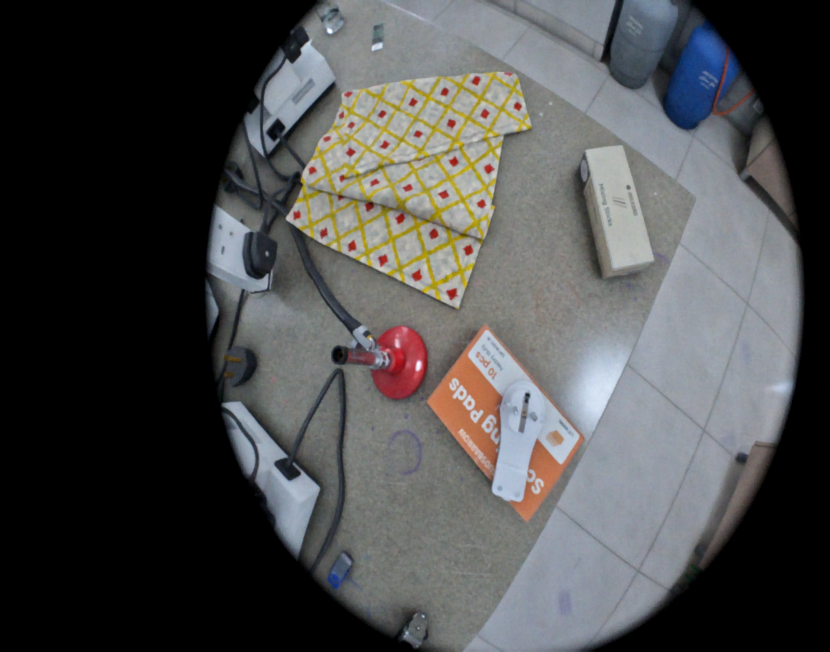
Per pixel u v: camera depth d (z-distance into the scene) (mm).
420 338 361
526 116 435
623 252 347
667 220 400
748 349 1181
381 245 393
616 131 1430
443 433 344
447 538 318
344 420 348
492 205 406
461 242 392
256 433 313
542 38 1582
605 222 356
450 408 280
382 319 376
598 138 431
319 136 443
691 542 1015
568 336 367
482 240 395
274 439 342
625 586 991
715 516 1032
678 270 1266
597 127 435
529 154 425
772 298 1229
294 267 394
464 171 415
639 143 1414
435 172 412
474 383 284
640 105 1469
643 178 415
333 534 313
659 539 1027
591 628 953
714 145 1416
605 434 1125
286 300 383
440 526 321
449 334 370
